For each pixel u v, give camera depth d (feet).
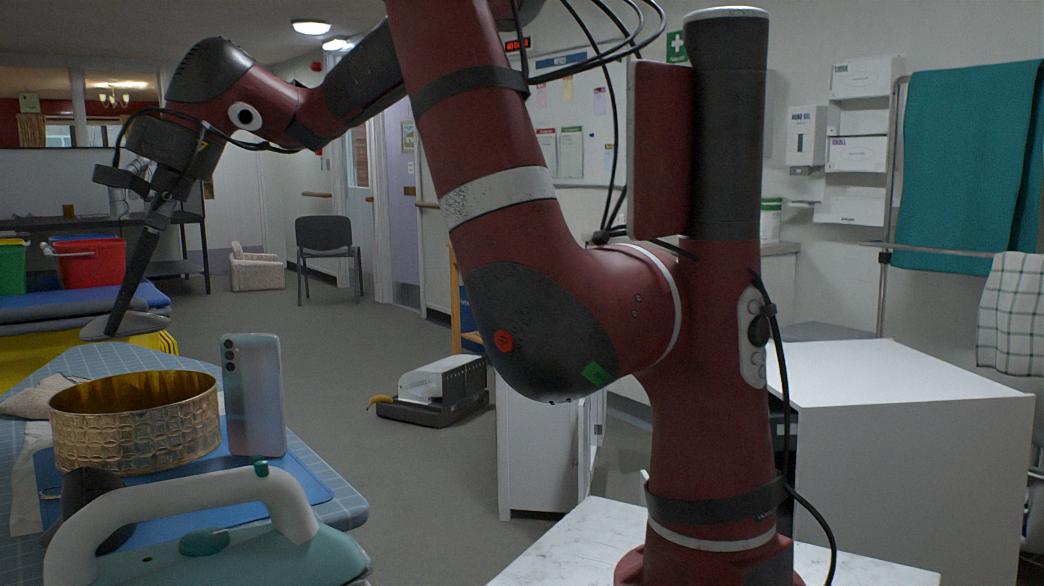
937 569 6.230
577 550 3.129
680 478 2.600
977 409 6.013
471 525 9.029
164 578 2.035
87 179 26.198
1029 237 7.593
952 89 7.838
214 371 4.666
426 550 8.468
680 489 2.600
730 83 2.390
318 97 3.437
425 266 20.481
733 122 2.412
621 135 13.412
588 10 13.830
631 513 3.446
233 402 3.239
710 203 2.471
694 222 2.515
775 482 2.631
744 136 2.425
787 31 10.455
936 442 6.025
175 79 3.204
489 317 2.240
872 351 7.451
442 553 8.399
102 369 4.750
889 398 6.023
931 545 6.184
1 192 24.958
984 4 8.368
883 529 6.110
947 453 6.053
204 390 3.621
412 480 10.319
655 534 2.718
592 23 13.779
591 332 2.216
